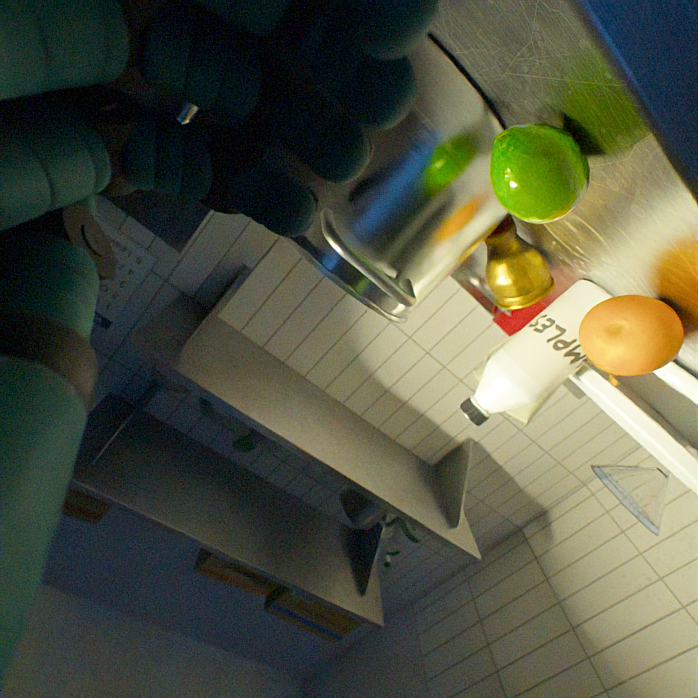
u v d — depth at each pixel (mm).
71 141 64
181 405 1013
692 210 177
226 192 86
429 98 240
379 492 840
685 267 224
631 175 192
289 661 1584
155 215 799
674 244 213
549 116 206
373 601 1084
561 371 398
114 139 70
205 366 733
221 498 978
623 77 147
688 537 956
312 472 1142
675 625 879
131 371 961
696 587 891
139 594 1341
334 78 62
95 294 76
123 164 74
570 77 168
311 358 974
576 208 276
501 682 1076
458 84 237
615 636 948
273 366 922
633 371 288
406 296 262
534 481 1212
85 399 60
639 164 180
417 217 274
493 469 1179
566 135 194
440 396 1049
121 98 73
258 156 85
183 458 986
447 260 319
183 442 1024
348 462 842
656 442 361
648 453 1144
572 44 151
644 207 206
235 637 1488
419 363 999
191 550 1259
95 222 84
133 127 71
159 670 1335
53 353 55
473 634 1214
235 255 851
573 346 387
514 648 1102
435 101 240
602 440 1153
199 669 1419
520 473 1193
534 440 1137
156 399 1000
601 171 210
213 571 959
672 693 820
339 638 1102
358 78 60
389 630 1464
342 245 233
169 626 1432
